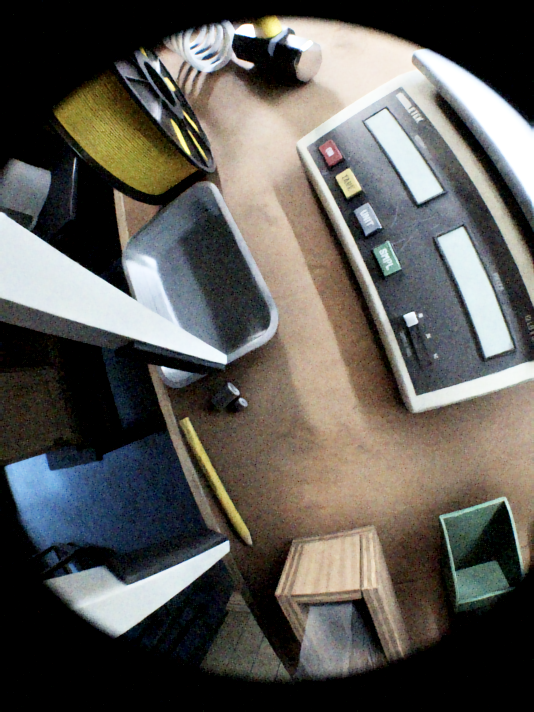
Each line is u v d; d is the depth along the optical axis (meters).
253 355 0.244
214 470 0.256
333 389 0.223
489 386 0.146
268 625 0.246
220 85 0.256
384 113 0.154
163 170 0.183
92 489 1.612
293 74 0.204
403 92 0.143
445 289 0.155
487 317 0.142
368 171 0.170
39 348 1.001
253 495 0.246
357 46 0.204
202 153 0.227
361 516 0.215
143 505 1.448
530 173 0.103
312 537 0.224
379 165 0.165
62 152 0.397
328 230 0.222
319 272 0.225
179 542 0.057
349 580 0.155
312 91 0.222
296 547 0.216
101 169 0.150
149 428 1.379
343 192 0.180
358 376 0.217
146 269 0.261
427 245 0.157
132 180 0.176
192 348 0.068
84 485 1.643
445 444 0.195
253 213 0.243
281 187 0.234
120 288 1.464
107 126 0.127
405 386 0.177
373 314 0.192
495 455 0.181
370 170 0.169
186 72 0.274
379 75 0.200
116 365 1.477
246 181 0.245
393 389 0.208
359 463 0.216
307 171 0.205
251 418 0.245
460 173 0.137
